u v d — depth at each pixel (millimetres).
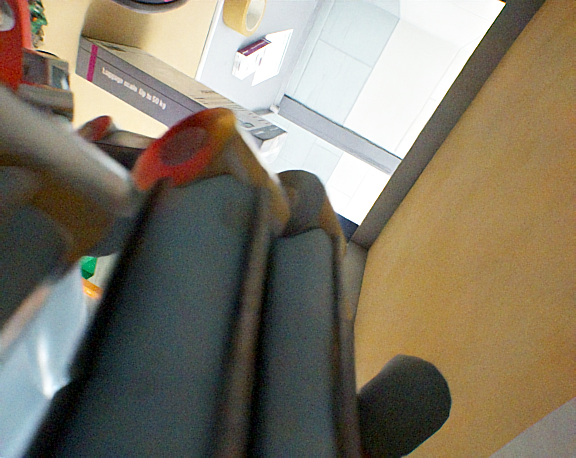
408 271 331
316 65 1337
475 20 792
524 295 158
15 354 133
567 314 132
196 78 616
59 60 151
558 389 119
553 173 192
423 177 507
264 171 50
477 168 310
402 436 79
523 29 448
